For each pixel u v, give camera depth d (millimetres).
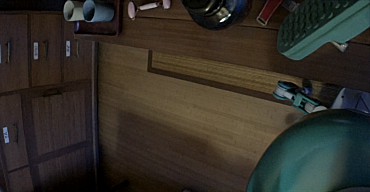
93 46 1824
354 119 370
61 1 1936
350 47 428
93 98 1930
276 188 440
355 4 75
